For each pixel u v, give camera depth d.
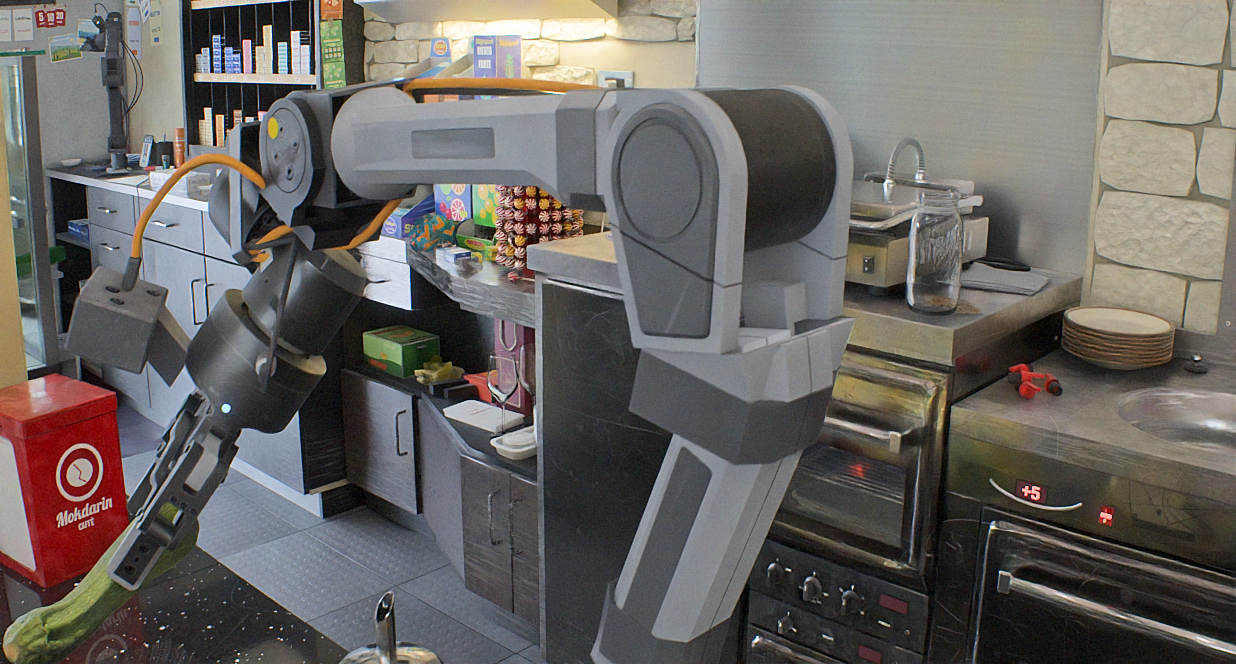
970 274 1.990
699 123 0.387
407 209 3.166
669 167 0.397
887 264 1.813
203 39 4.042
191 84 4.052
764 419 0.411
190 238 3.674
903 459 1.738
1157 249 1.947
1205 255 1.886
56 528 0.955
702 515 0.438
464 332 3.352
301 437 3.364
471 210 3.017
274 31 3.632
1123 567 1.508
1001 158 2.136
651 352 0.424
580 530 2.291
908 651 1.796
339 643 2.744
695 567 0.448
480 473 2.692
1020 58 2.074
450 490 2.918
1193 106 1.856
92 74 4.660
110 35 4.238
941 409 1.686
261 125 0.601
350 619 2.863
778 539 1.943
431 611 2.921
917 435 1.711
